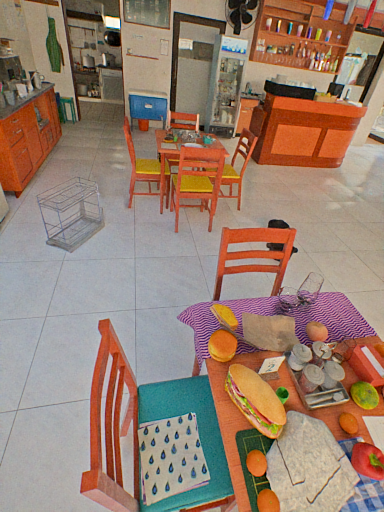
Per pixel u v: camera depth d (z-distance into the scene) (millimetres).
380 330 2125
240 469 689
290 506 633
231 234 1338
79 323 1818
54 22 4643
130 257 2424
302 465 668
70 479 1189
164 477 878
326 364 874
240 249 2748
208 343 946
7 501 1110
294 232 1407
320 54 5947
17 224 2590
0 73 3095
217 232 2945
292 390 872
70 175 3581
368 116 6884
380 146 7678
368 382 896
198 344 989
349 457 741
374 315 2248
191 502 848
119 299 2026
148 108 5369
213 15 5083
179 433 990
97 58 7306
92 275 2186
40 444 1273
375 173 5502
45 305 1897
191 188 2691
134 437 986
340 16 5417
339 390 878
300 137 4840
